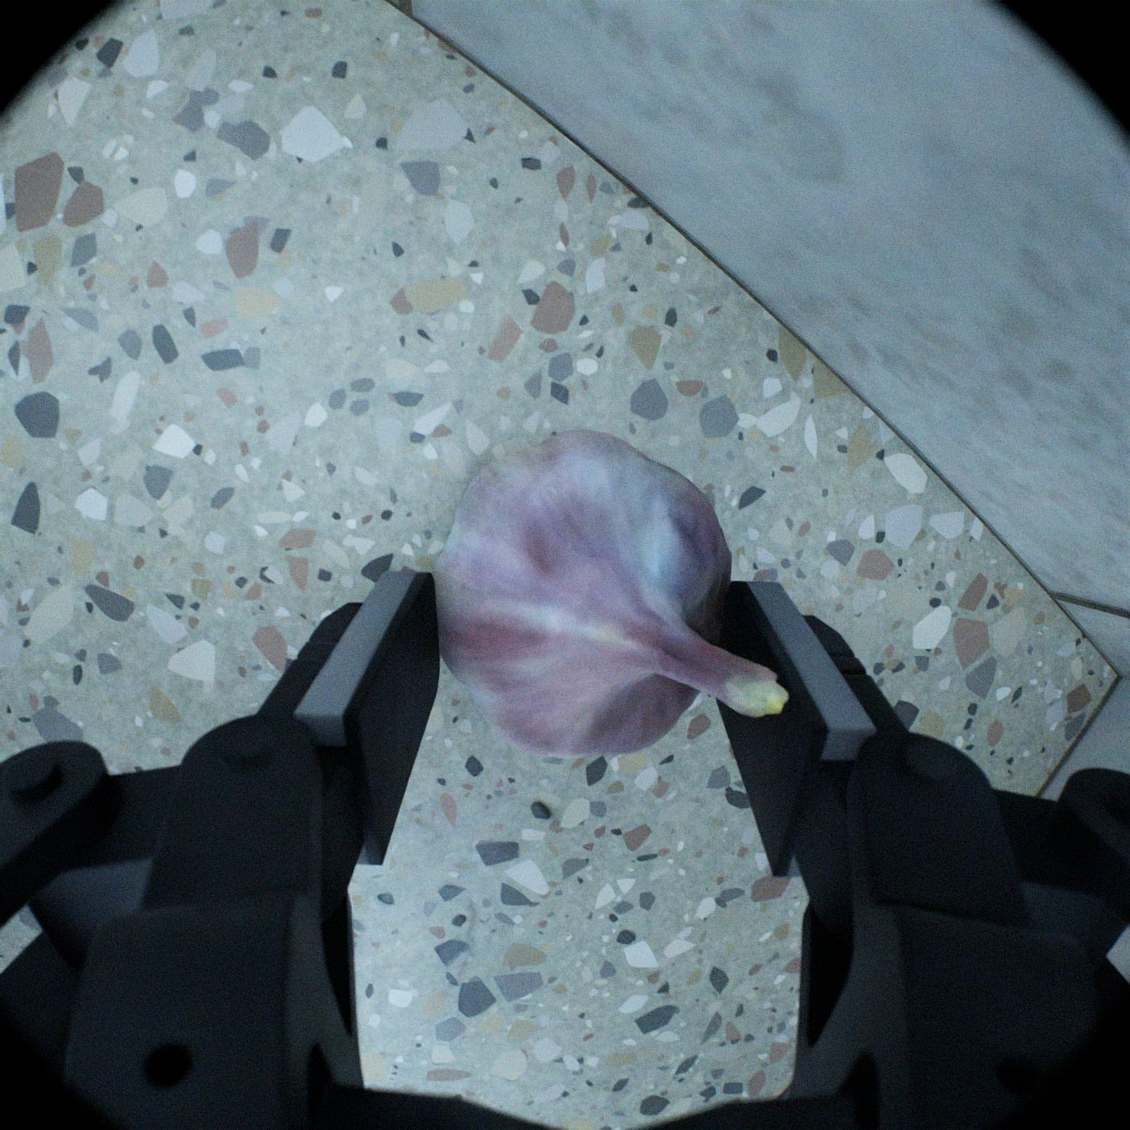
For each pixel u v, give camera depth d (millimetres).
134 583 120
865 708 71
